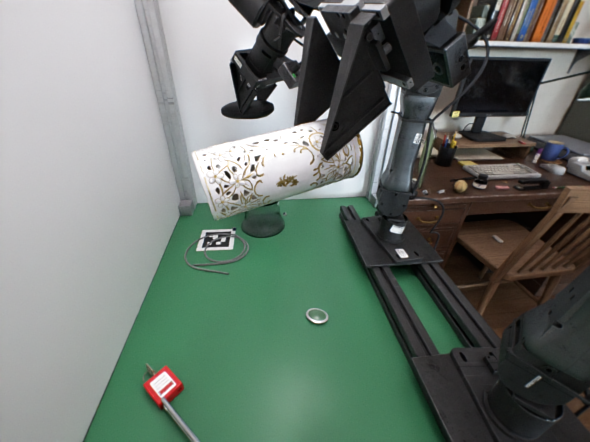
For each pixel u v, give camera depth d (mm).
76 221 382
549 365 283
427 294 611
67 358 353
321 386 443
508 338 332
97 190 434
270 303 579
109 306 452
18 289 288
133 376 448
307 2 457
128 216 530
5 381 270
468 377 405
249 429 391
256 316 551
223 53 705
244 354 484
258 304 576
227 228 805
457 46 242
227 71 728
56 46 360
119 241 493
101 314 430
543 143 1701
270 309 566
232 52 706
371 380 452
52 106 348
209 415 405
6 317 274
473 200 1180
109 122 478
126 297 508
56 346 336
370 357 485
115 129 497
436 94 494
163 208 717
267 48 504
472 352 438
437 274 615
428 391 396
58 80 360
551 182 1314
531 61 1393
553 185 1286
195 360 473
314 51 253
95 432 384
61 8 372
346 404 421
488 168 1376
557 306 280
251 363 471
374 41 199
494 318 1541
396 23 184
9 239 281
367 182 962
